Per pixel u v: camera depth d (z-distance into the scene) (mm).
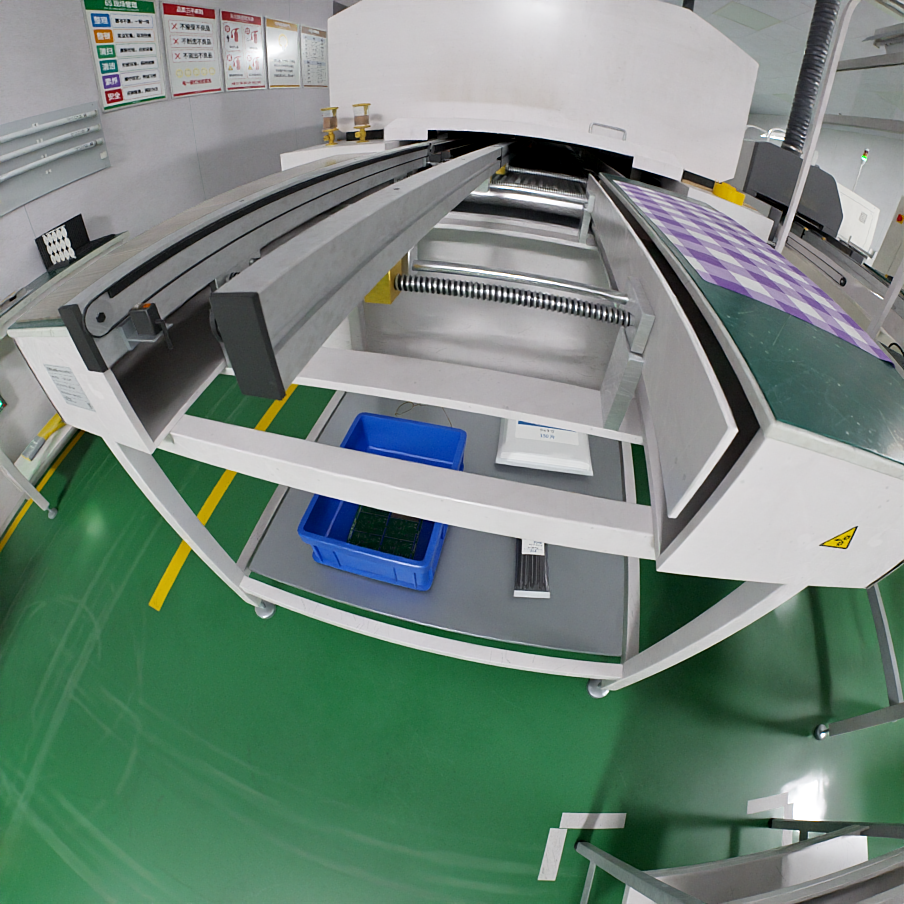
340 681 804
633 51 626
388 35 719
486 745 715
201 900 347
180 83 1129
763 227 708
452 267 349
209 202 467
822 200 1209
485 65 770
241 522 1083
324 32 1912
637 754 673
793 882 219
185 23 894
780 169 1215
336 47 754
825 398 162
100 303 191
